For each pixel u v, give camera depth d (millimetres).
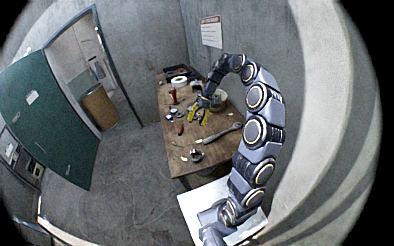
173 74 1264
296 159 308
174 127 703
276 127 135
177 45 1269
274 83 151
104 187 1259
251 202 145
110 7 665
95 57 2847
